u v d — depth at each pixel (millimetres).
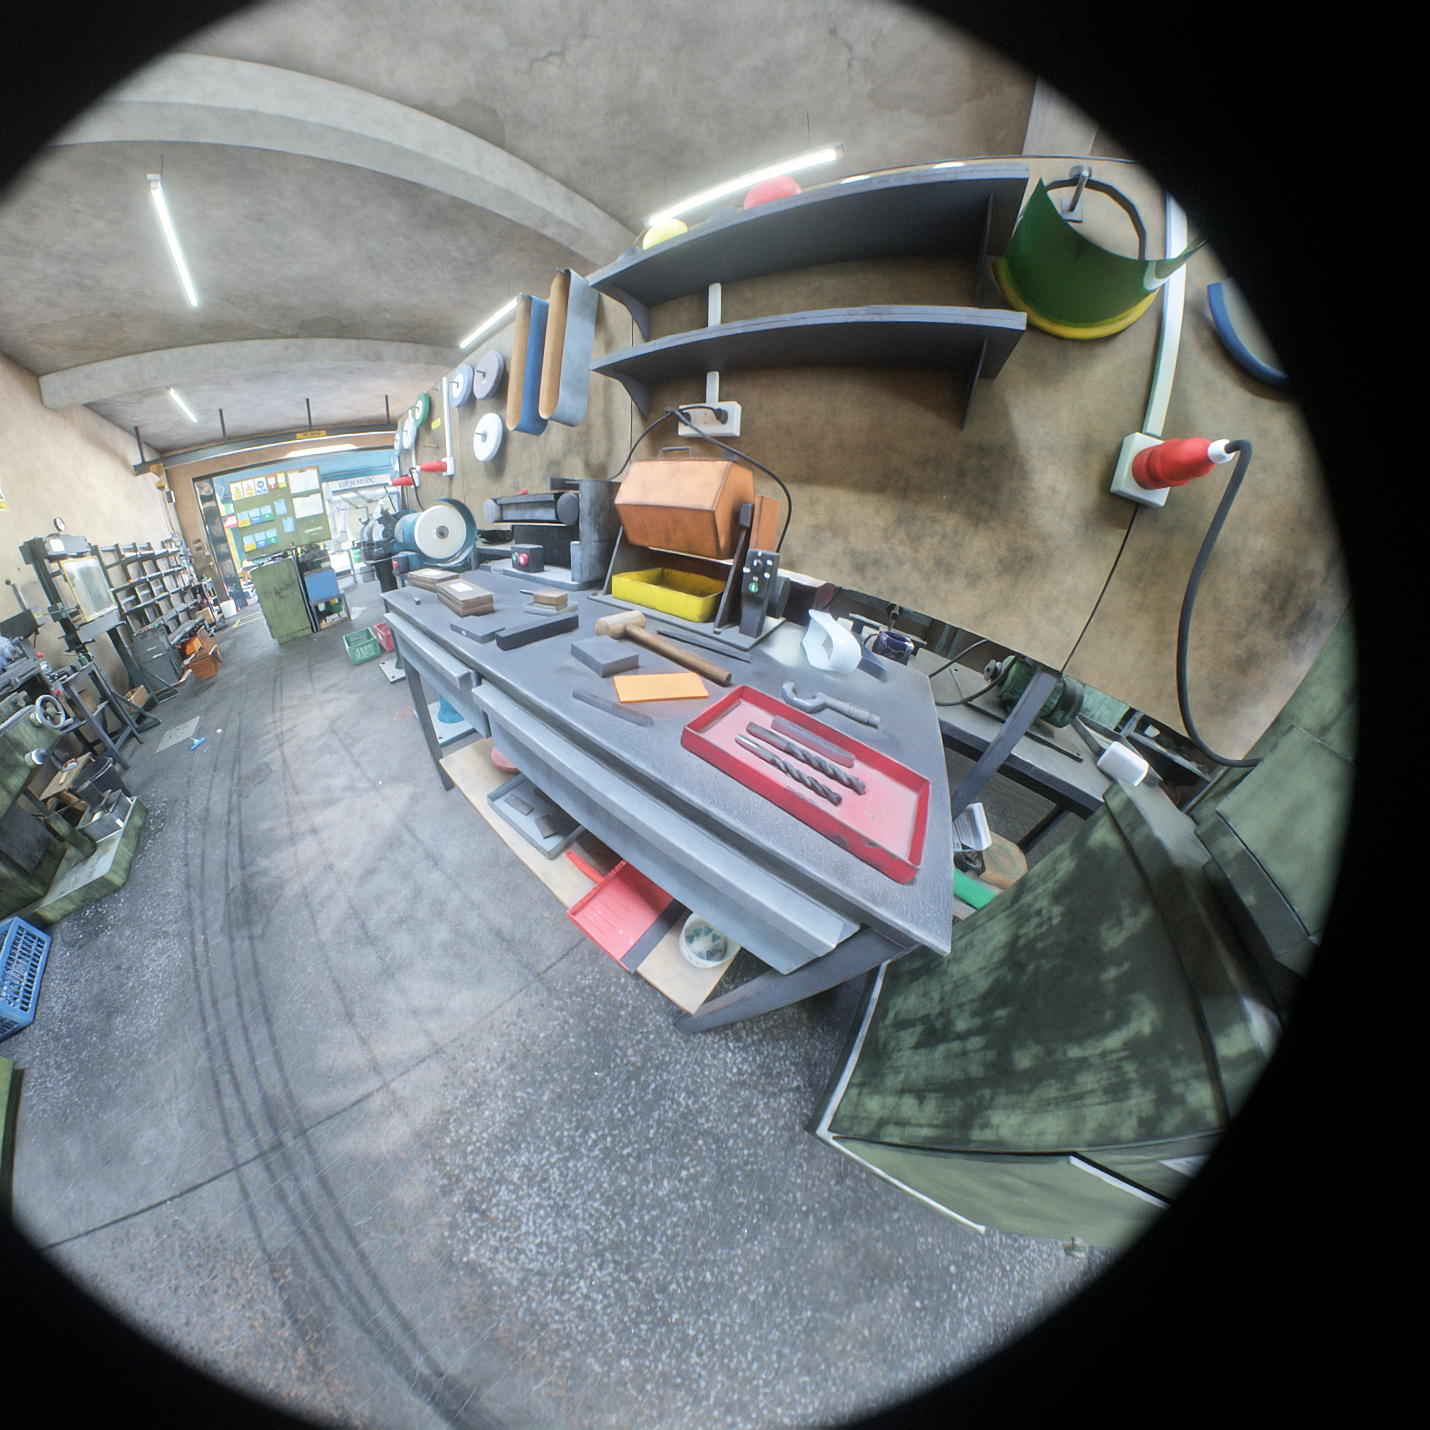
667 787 281
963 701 470
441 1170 310
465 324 2433
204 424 2586
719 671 411
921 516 380
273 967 621
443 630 589
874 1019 477
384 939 783
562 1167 342
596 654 445
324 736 1602
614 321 577
